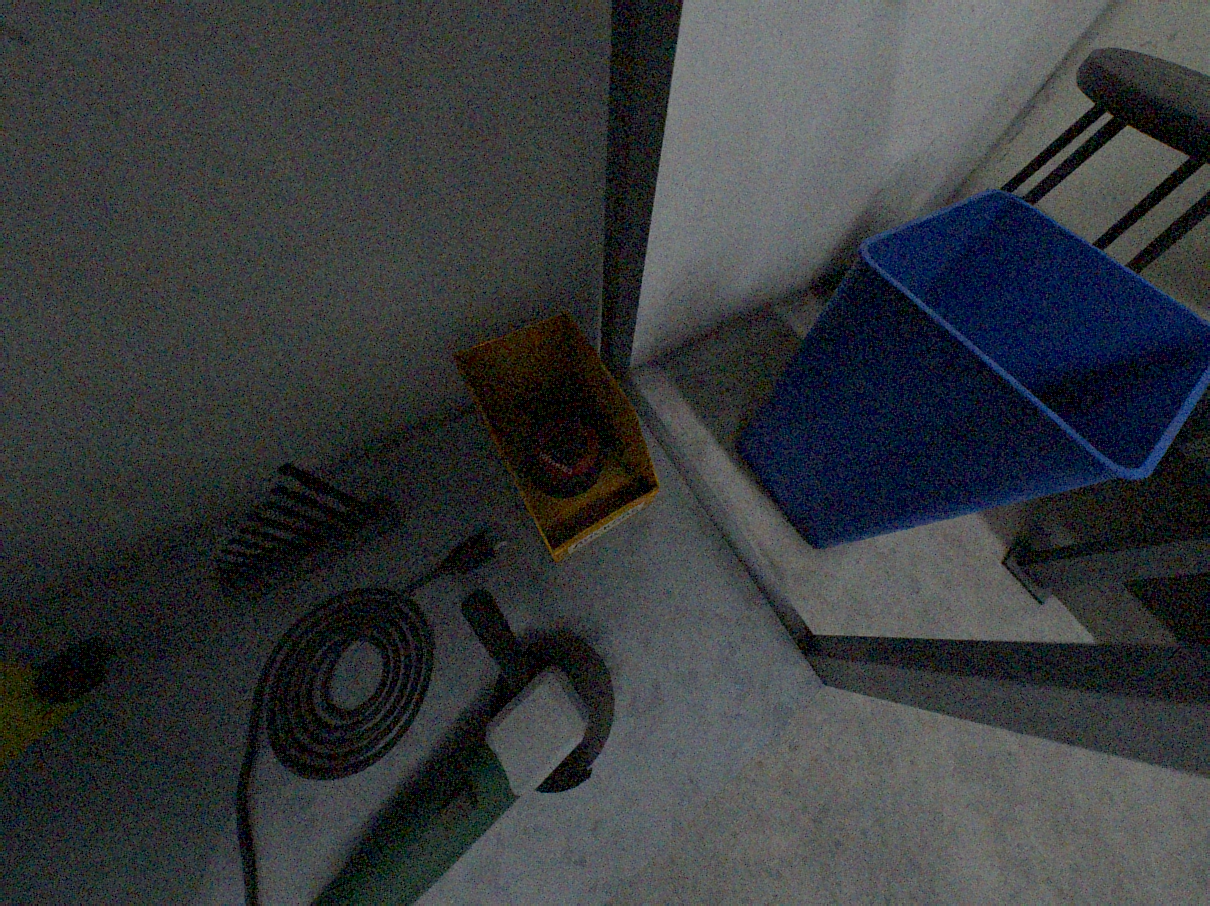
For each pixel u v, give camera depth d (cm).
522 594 39.4
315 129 24.3
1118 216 74.9
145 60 18.5
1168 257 71.5
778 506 64.6
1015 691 19.5
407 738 32.8
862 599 58.5
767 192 55.3
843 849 44.1
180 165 22.1
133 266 24.3
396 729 33.1
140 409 31.3
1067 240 40.4
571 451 43.4
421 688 34.1
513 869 29.6
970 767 49.2
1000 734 51.4
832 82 45.2
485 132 29.9
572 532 42.6
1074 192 78.7
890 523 44.5
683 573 42.0
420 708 34.0
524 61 27.6
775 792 46.1
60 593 40.8
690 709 36.0
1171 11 59.7
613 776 33.1
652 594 40.7
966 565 62.9
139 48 18.1
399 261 34.1
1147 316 37.6
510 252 39.8
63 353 25.6
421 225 32.7
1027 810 47.5
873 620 57.2
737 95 39.7
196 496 41.4
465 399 54.6
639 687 36.5
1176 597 64.0
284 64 21.3
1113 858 45.8
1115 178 73.1
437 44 24.3
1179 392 30.7
